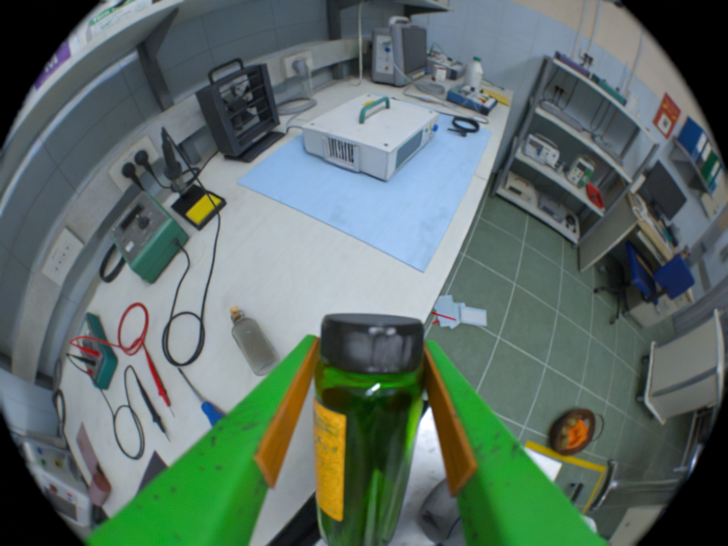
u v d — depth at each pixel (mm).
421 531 262
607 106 639
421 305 322
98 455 161
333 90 702
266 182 442
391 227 380
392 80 689
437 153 483
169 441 213
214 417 229
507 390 1037
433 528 231
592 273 1350
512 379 1061
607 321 1156
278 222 392
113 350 277
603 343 1085
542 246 1458
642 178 647
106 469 152
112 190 298
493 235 1492
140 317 311
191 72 337
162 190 474
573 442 777
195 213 394
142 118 307
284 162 472
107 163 253
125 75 180
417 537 255
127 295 331
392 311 319
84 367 248
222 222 399
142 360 276
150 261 312
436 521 243
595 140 796
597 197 1116
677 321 921
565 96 845
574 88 736
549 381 1029
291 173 451
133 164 297
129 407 228
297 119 584
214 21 257
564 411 927
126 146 277
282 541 539
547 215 1478
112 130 247
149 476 179
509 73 1010
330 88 716
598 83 469
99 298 327
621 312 1175
